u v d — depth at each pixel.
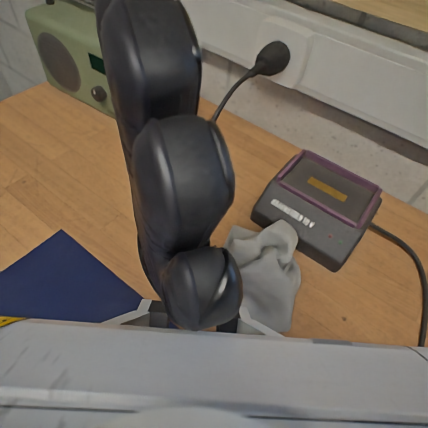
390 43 0.405
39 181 0.512
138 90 0.083
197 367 0.092
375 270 0.461
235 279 0.100
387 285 0.448
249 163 0.577
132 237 0.462
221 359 0.097
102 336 0.103
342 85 0.456
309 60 0.463
